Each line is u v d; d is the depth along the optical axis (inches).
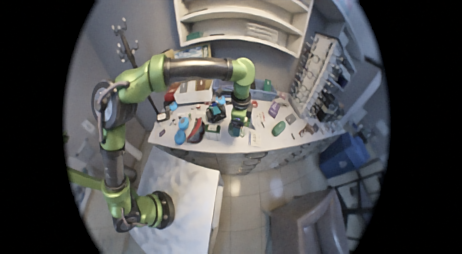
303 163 41.17
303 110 21.40
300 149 23.51
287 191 33.35
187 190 12.16
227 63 5.76
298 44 12.96
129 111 3.01
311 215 8.13
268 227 23.69
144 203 5.21
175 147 17.68
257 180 40.71
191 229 7.89
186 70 4.45
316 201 10.49
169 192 11.20
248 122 17.89
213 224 23.84
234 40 20.82
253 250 17.33
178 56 18.84
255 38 14.72
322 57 9.15
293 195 30.78
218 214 27.16
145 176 11.67
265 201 32.90
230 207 32.89
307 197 16.65
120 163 2.58
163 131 19.35
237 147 18.09
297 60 20.89
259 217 28.07
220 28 17.85
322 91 18.94
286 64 23.57
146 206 5.13
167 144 17.94
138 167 37.46
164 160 15.03
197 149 17.74
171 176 13.23
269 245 17.35
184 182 12.99
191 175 13.99
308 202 12.94
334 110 16.31
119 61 13.31
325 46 7.11
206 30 18.00
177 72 4.18
